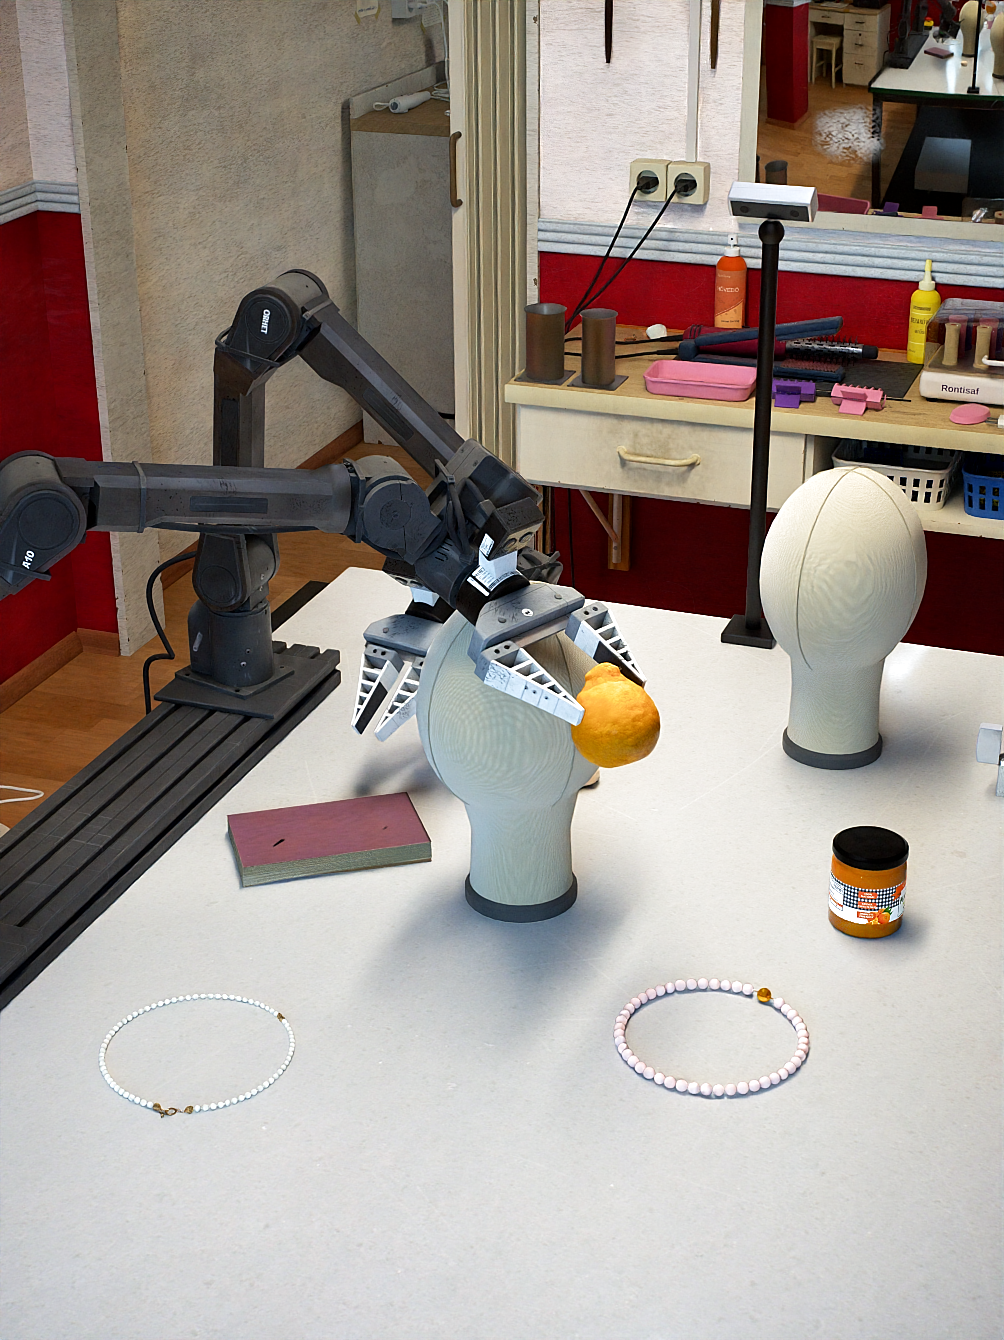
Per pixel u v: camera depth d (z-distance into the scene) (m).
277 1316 1.401
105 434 4.163
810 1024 1.706
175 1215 1.495
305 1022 1.712
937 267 3.463
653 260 3.638
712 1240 1.468
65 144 3.944
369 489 1.657
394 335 5.451
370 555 4.869
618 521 3.823
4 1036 1.696
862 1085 1.630
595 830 1.999
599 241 3.646
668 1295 1.417
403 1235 1.474
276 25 4.857
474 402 3.946
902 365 3.457
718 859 1.948
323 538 4.969
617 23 3.496
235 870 1.935
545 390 3.365
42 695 4.194
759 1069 1.650
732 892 1.894
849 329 3.568
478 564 1.704
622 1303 1.411
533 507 1.664
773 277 2.227
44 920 1.781
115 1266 1.447
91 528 1.599
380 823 1.974
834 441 3.438
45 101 3.923
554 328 3.356
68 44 3.851
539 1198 1.510
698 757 2.136
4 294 3.960
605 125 3.573
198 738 2.091
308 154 5.111
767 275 2.226
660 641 2.398
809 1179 1.527
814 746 2.109
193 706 2.157
